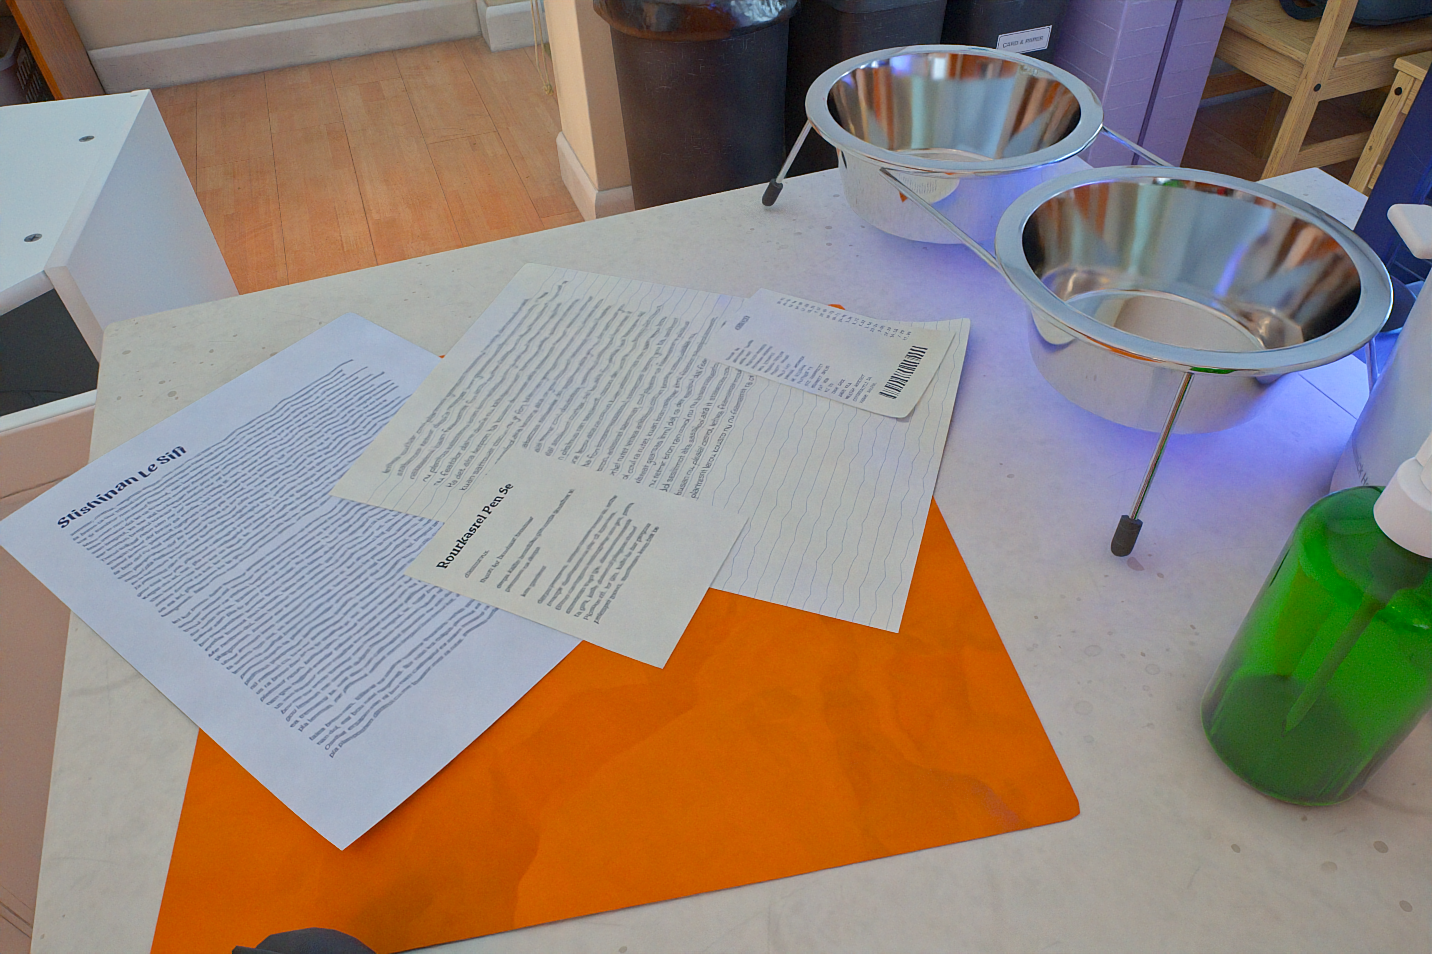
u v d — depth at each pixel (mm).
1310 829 351
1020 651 409
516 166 2652
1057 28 1970
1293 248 481
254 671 410
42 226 900
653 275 615
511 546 454
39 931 339
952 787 366
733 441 503
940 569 440
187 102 3000
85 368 1306
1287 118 2017
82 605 439
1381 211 672
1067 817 356
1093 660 405
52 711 866
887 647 411
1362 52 1943
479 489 481
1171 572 436
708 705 393
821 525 460
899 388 528
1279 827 352
